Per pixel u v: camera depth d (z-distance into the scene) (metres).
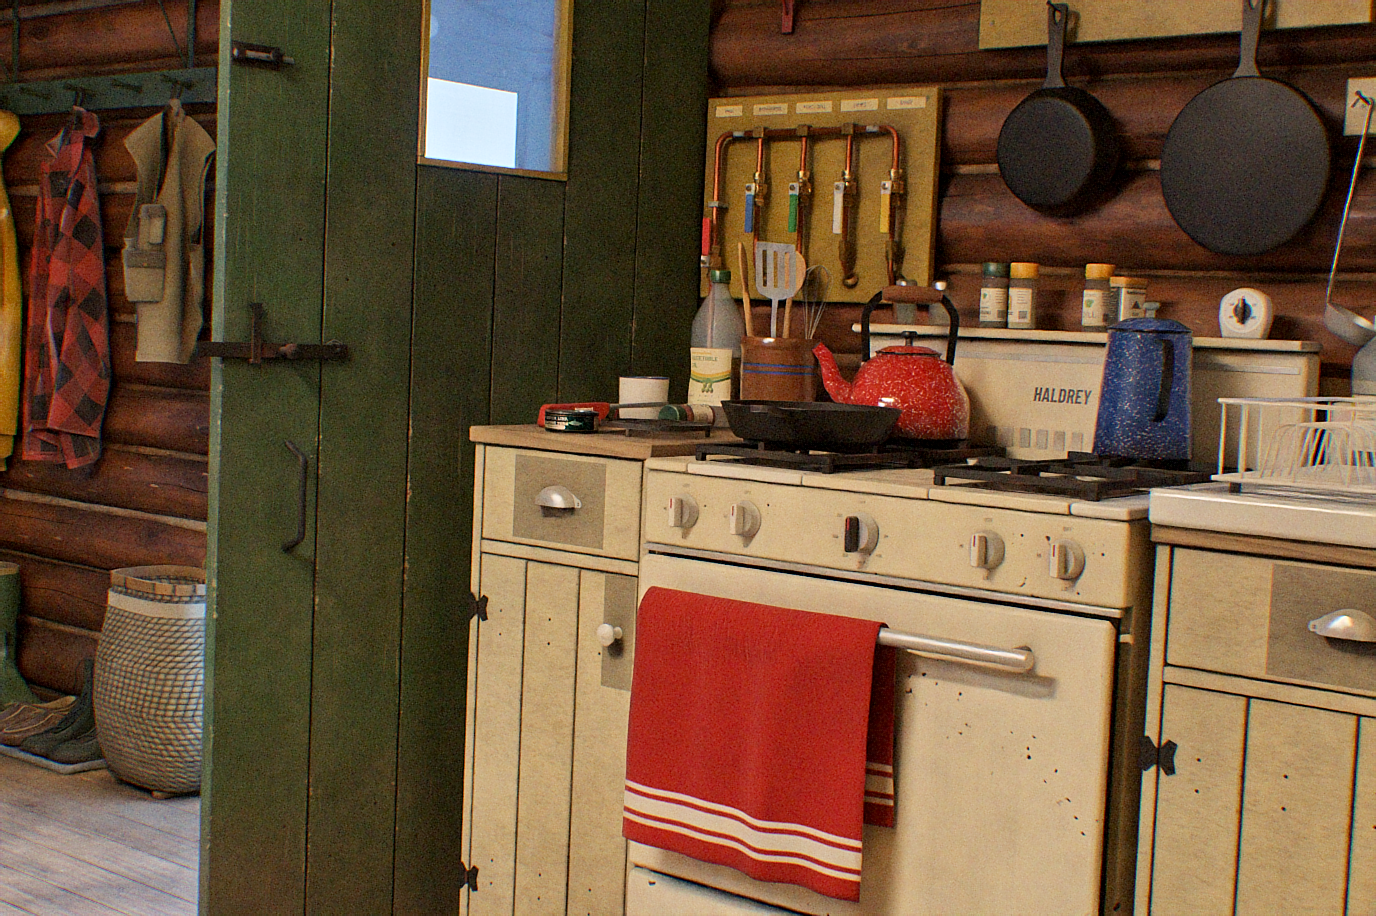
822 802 2.383
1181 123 2.744
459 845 3.086
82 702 4.417
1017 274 2.887
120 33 4.540
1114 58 2.912
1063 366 2.842
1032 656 2.215
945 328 2.940
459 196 2.974
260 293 2.719
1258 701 2.130
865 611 2.411
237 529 2.723
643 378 3.123
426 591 2.991
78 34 4.658
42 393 4.556
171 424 4.462
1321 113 2.623
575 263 3.168
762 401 2.771
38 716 4.472
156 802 3.976
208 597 2.719
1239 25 2.728
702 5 3.342
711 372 3.166
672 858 2.631
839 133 3.149
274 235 2.728
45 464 4.820
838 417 2.543
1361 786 2.057
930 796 2.356
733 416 2.617
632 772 2.574
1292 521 2.075
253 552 2.747
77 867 3.499
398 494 2.933
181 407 4.461
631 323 3.277
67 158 4.527
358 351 2.855
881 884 2.407
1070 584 2.240
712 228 3.322
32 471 4.854
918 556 2.375
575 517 2.796
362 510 2.885
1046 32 2.928
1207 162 2.725
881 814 2.386
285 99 2.723
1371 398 2.541
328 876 2.895
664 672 2.533
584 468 2.781
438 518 2.996
